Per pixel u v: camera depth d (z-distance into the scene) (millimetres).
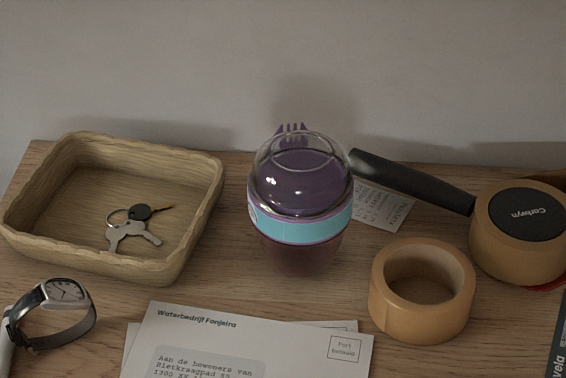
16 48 912
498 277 820
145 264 786
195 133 971
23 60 923
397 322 758
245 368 752
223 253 860
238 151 983
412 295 815
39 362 764
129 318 800
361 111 922
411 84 890
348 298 813
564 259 803
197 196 912
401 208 902
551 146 928
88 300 749
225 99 931
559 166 947
